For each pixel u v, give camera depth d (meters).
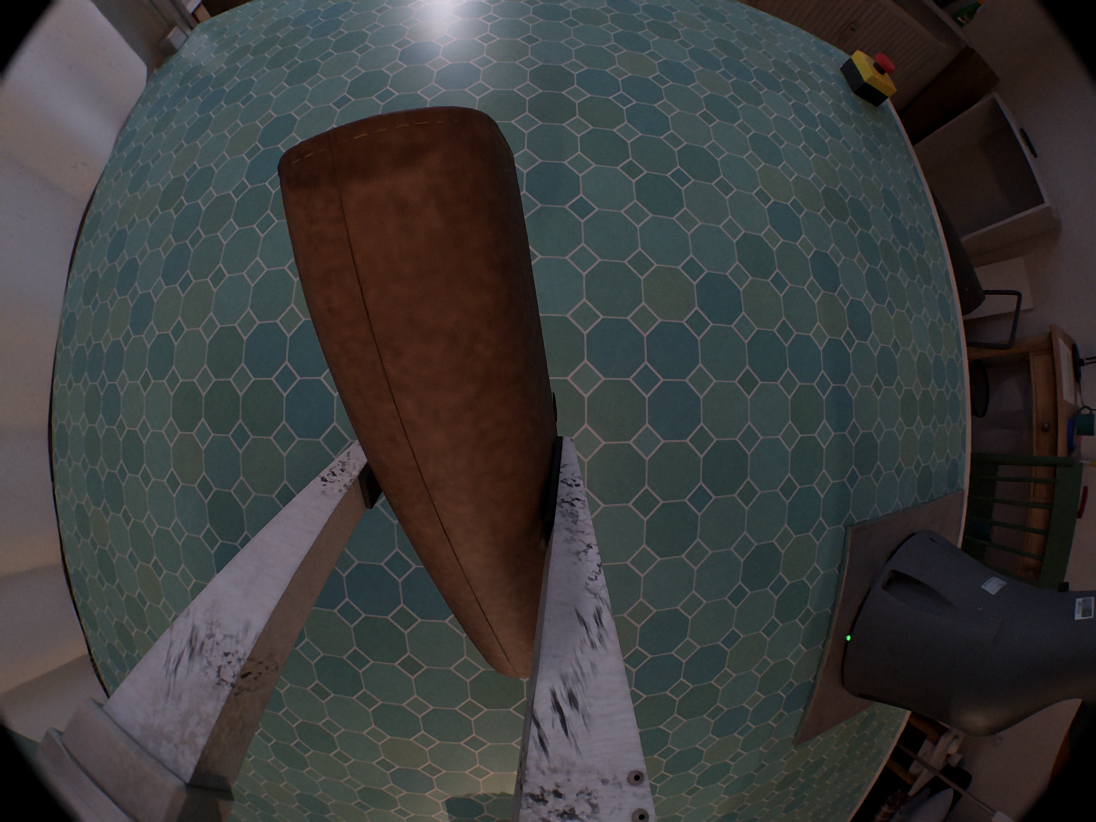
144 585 0.222
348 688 0.244
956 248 0.725
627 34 0.309
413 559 0.259
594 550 0.075
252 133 0.260
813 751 0.286
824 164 0.325
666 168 0.298
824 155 0.326
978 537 0.676
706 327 0.292
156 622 0.220
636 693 0.269
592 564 0.072
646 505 0.279
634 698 0.269
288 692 0.236
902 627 0.234
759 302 0.299
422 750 0.246
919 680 0.190
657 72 0.307
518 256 0.074
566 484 0.091
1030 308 0.749
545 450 0.093
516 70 0.291
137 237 0.240
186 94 0.250
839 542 0.298
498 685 0.259
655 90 0.305
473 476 0.076
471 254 0.060
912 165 0.357
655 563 0.277
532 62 0.293
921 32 0.537
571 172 0.288
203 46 0.253
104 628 0.203
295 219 0.051
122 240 0.236
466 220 0.057
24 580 0.127
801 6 0.703
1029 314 0.765
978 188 0.882
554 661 0.053
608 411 0.280
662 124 0.302
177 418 0.241
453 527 0.082
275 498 0.250
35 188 0.128
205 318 0.249
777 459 0.293
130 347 0.236
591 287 0.284
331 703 0.241
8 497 0.129
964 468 0.331
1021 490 0.806
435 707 0.252
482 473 0.077
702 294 0.293
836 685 0.283
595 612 0.062
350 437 0.260
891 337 0.319
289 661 0.240
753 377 0.294
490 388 0.071
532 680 0.055
